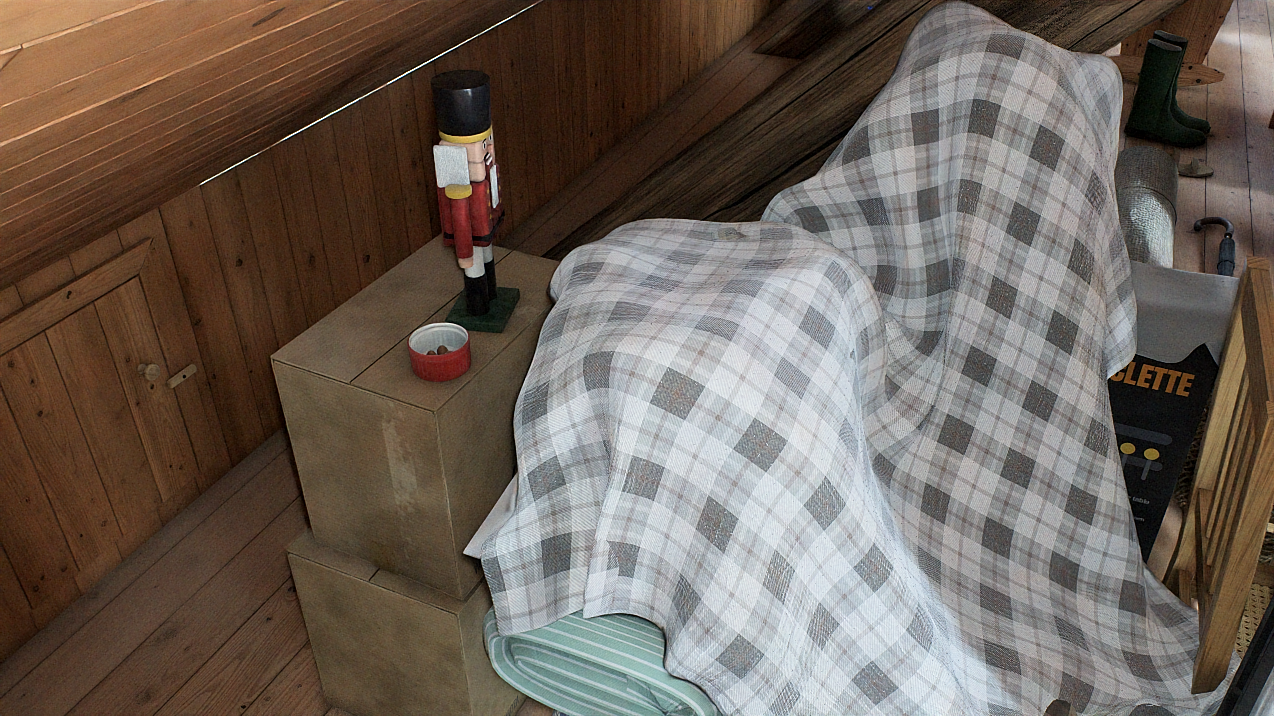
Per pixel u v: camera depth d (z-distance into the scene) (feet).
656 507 3.810
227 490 8.120
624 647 4.135
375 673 6.028
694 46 15.434
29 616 6.861
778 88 6.664
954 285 4.714
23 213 3.222
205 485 8.096
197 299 7.573
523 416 3.930
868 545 3.825
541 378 3.932
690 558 3.748
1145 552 7.240
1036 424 4.789
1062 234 4.594
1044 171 4.569
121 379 7.054
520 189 11.598
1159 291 6.495
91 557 7.169
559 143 12.204
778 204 5.095
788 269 4.228
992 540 4.851
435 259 5.895
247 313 8.083
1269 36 17.175
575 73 12.167
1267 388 3.770
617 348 3.679
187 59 2.283
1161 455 6.814
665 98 14.865
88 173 3.193
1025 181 4.603
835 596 3.896
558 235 11.583
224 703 6.481
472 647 5.602
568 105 12.192
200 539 7.675
